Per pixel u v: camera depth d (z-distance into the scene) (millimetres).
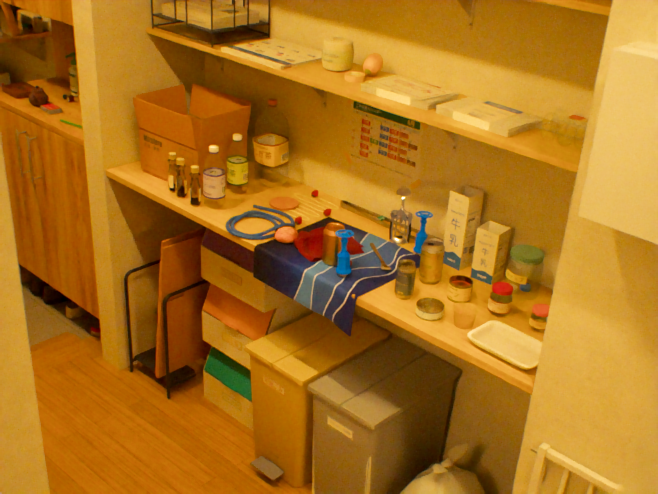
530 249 2409
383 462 2680
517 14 2286
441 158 2617
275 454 2984
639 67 1512
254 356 2849
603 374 1898
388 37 2610
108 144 3081
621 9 1611
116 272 3327
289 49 2799
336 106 2854
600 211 1655
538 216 2442
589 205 1667
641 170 1571
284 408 2843
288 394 2798
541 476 2083
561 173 2346
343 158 2908
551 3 1930
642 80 1516
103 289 3404
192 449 3127
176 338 3336
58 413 3269
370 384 2714
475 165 2537
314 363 2801
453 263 2565
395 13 2563
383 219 2830
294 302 3044
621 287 1798
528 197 2445
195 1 3016
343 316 2437
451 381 2793
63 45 3727
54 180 3415
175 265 3132
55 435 3155
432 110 2335
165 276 3122
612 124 1581
